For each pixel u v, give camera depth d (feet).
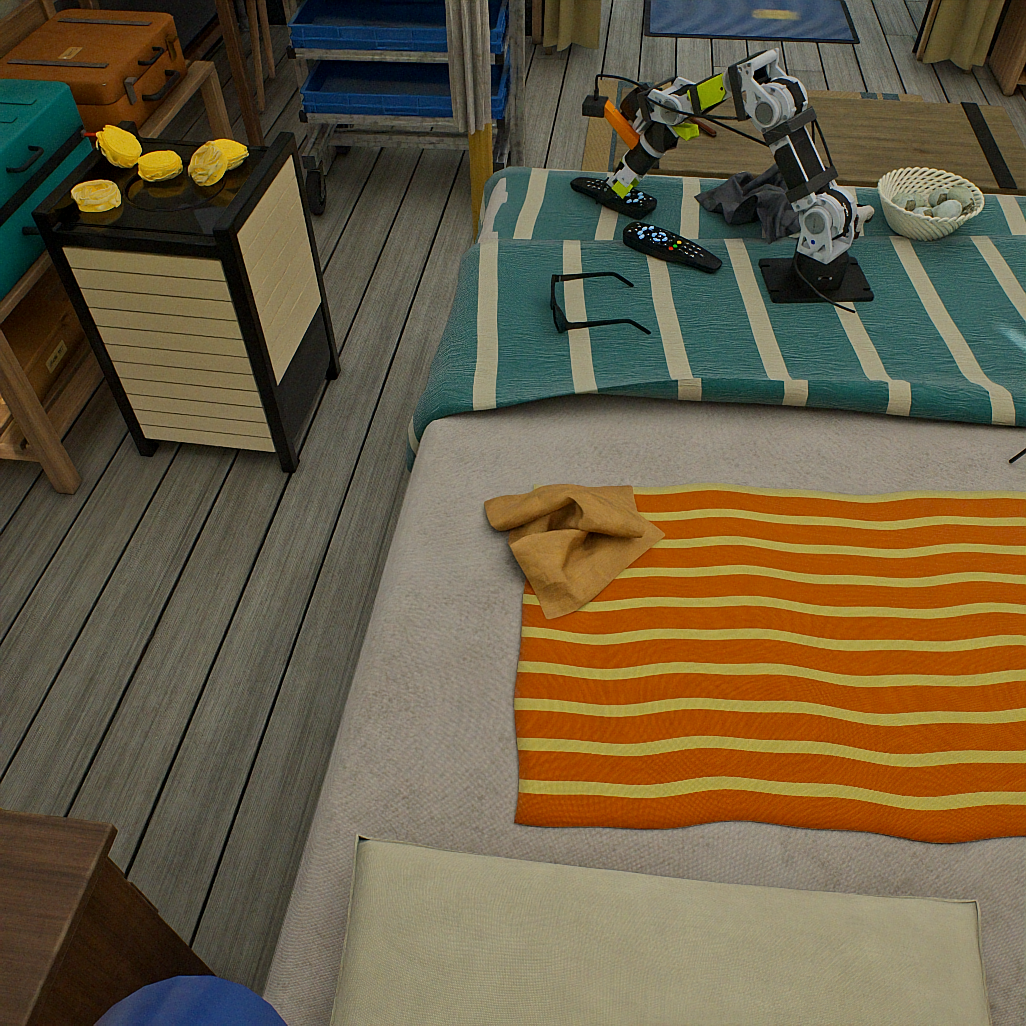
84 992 3.151
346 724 3.464
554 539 3.822
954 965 2.549
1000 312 5.110
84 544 6.400
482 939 2.519
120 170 5.990
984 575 3.868
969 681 3.521
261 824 5.032
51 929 2.928
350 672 5.686
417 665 3.593
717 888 2.684
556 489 3.984
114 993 3.368
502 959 2.470
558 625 3.706
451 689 3.520
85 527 6.507
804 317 5.089
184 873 4.854
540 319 5.089
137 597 6.086
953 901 2.784
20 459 6.542
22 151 5.869
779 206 5.568
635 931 2.529
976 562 3.915
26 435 6.278
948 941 2.597
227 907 4.735
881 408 4.480
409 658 3.615
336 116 8.741
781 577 3.867
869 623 3.705
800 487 4.232
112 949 3.322
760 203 5.489
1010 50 11.061
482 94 5.760
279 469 6.888
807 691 3.495
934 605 3.764
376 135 9.501
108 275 5.710
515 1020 2.359
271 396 6.283
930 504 4.140
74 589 6.135
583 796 3.214
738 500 4.164
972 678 3.529
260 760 5.289
